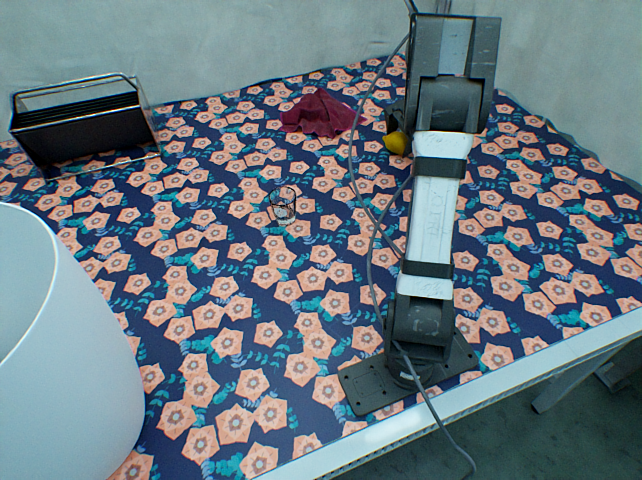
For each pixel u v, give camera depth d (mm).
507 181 842
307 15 1057
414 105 454
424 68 450
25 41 880
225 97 1097
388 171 876
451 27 470
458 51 480
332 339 624
